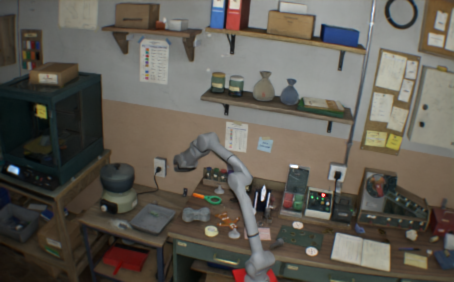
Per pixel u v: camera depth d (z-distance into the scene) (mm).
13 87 1681
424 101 1629
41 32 2074
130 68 2026
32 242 2122
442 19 1532
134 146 2203
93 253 2195
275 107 1712
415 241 1654
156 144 2160
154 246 1806
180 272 1840
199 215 1727
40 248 2084
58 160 1713
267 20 1765
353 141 1878
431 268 1457
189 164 1676
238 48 1849
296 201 1917
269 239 1644
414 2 1535
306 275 1571
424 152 1800
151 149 2181
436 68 1620
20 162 1793
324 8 1678
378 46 1678
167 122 2091
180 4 1833
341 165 1907
